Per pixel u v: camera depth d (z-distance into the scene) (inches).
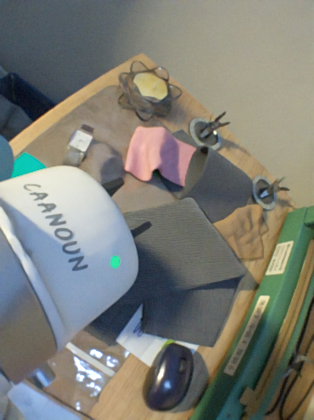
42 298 2.58
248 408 10.23
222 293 13.91
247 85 21.28
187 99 17.41
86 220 3.80
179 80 25.10
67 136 12.88
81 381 9.90
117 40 24.87
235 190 15.64
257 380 11.14
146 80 14.53
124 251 4.19
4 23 31.18
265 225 17.07
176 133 15.85
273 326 12.45
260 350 11.69
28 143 11.89
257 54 18.44
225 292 14.01
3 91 38.11
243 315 14.42
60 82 36.13
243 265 15.40
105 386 10.25
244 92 22.03
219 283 14.01
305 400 14.78
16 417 2.44
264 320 12.55
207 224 13.52
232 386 10.73
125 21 22.40
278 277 14.13
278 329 12.54
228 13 16.93
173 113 16.43
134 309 11.79
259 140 25.17
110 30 24.19
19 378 2.50
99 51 27.42
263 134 24.32
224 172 14.79
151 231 12.90
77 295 3.38
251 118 23.77
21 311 2.36
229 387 10.82
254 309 13.86
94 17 23.65
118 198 13.16
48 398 8.72
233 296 14.48
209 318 13.15
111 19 22.94
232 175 15.12
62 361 9.86
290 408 14.04
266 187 17.31
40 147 12.10
